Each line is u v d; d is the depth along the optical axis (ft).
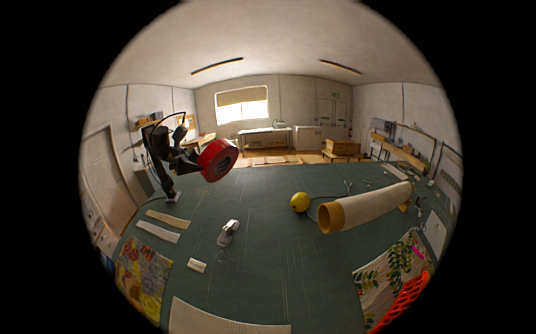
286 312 0.378
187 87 8.058
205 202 1.625
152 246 0.698
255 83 10.434
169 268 0.555
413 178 1.506
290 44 3.907
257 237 1.110
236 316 0.322
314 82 10.308
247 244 1.029
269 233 1.153
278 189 1.875
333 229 0.775
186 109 9.327
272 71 9.018
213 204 1.589
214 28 1.553
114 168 1.900
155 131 0.649
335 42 2.645
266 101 11.730
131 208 3.100
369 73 4.664
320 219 1.029
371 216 0.753
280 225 1.244
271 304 0.460
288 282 0.647
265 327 0.240
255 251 0.956
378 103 6.817
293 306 0.426
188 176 2.467
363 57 2.912
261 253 0.935
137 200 3.687
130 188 3.185
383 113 6.629
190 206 1.520
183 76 5.309
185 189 1.952
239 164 6.960
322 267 0.722
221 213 1.430
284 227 1.214
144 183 4.215
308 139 11.848
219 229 1.189
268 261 0.854
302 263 0.802
